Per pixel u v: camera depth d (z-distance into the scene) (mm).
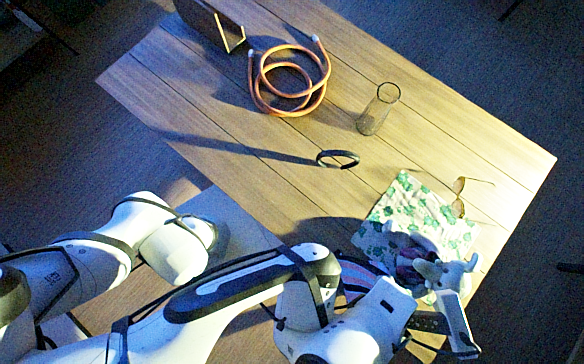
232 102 866
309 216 777
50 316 335
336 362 274
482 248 756
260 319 1402
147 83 882
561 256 1480
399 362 1355
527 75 1757
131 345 240
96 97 1715
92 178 1586
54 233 1508
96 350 230
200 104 864
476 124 848
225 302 276
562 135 1654
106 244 406
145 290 1436
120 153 1624
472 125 847
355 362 282
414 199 788
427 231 766
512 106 1702
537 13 1877
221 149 827
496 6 1891
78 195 1561
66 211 1538
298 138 836
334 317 385
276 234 765
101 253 392
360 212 780
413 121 850
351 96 872
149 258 502
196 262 514
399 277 685
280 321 349
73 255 362
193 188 1572
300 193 793
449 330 351
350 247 756
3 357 228
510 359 1358
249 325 1395
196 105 863
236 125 847
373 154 823
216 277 313
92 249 386
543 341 1378
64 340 1199
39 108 1696
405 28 1846
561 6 1892
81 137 1649
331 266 354
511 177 806
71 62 1778
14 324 236
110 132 1657
